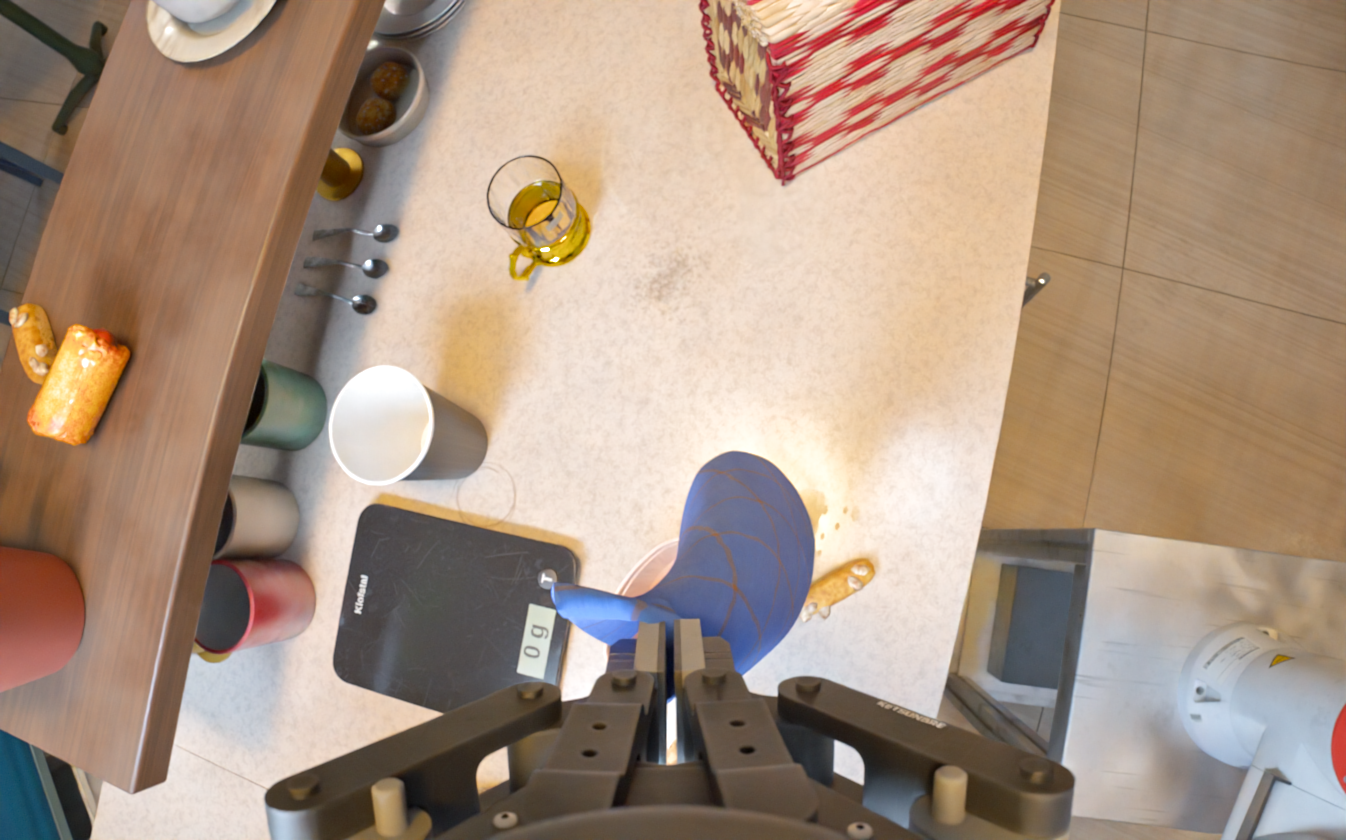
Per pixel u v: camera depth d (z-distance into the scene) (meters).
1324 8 1.472
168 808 0.681
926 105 0.658
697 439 0.649
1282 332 1.404
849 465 0.627
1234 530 1.372
